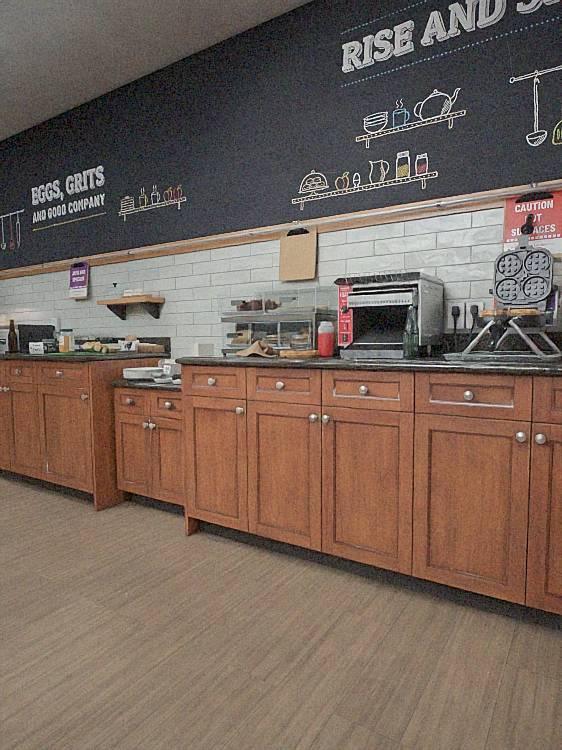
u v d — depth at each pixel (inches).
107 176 134.72
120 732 47.18
